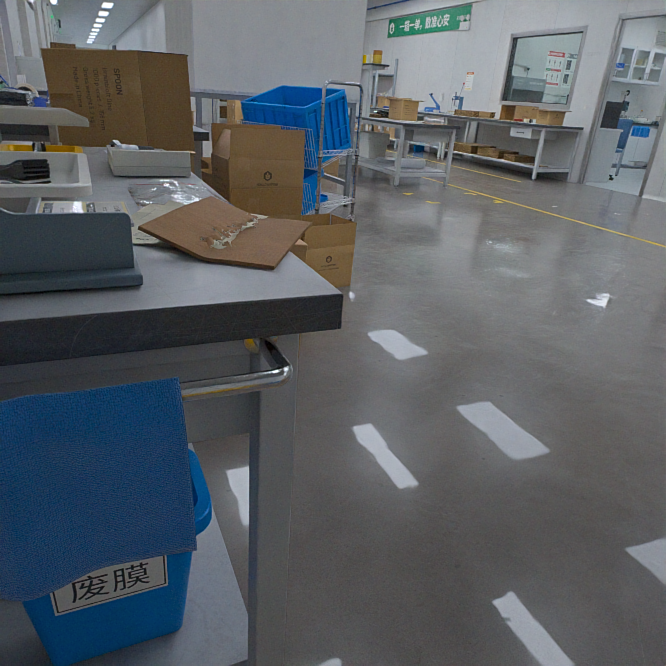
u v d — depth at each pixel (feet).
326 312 1.620
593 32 24.037
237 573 3.654
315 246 8.632
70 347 1.360
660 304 9.609
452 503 4.442
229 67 13.185
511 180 24.840
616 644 3.357
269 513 1.987
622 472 4.987
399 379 6.357
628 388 6.543
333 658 3.148
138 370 1.769
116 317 1.375
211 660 2.453
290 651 3.170
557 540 4.138
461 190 20.837
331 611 3.434
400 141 19.517
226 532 3.985
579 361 7.161
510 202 18.958
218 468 4.648
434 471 4.812
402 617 3.429
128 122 5.072
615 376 6.821
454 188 21.207
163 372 1.807
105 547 1.398
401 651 3.217
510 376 6.623
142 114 5.090
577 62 24.945
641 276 11.230
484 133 31.193
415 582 3.686
